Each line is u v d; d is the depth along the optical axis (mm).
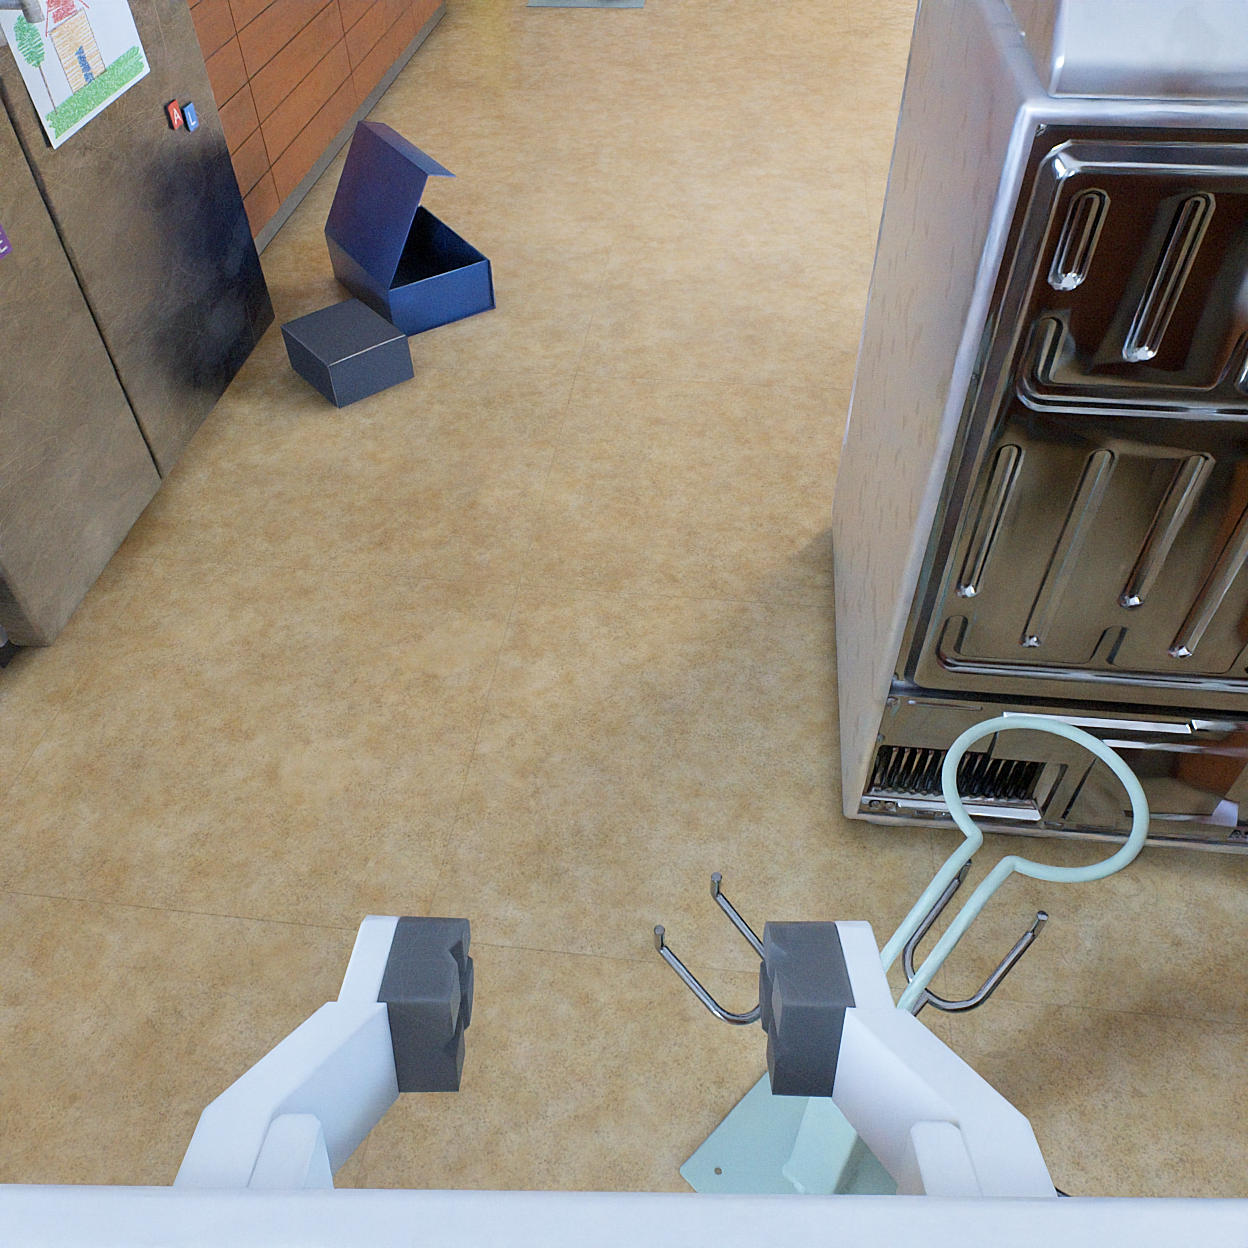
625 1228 98
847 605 1386
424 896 1252
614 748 1405
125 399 1579
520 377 2046
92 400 1498
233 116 2129
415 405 1984
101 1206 100
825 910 1232
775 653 1523
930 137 1009
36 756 1408
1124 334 792
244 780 1376
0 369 1306
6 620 1410
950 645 1067
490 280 2196
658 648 1533
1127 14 655
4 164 1287
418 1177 1033
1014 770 1195
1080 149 712
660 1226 98
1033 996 1155
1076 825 1235
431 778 1374
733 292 2269
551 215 2548
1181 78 658
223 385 1878
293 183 2431
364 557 1682
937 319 904
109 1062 1117
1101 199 728
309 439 1912
